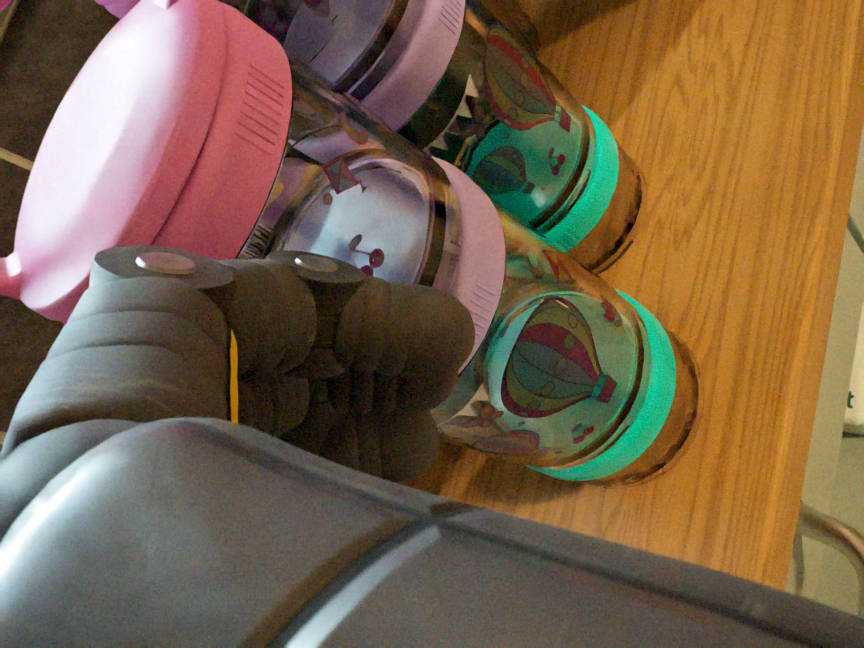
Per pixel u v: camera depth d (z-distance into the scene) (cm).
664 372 23.0
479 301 16.3
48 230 12.6
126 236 11.3
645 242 29.7
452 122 22.1
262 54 12.7
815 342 25.1
